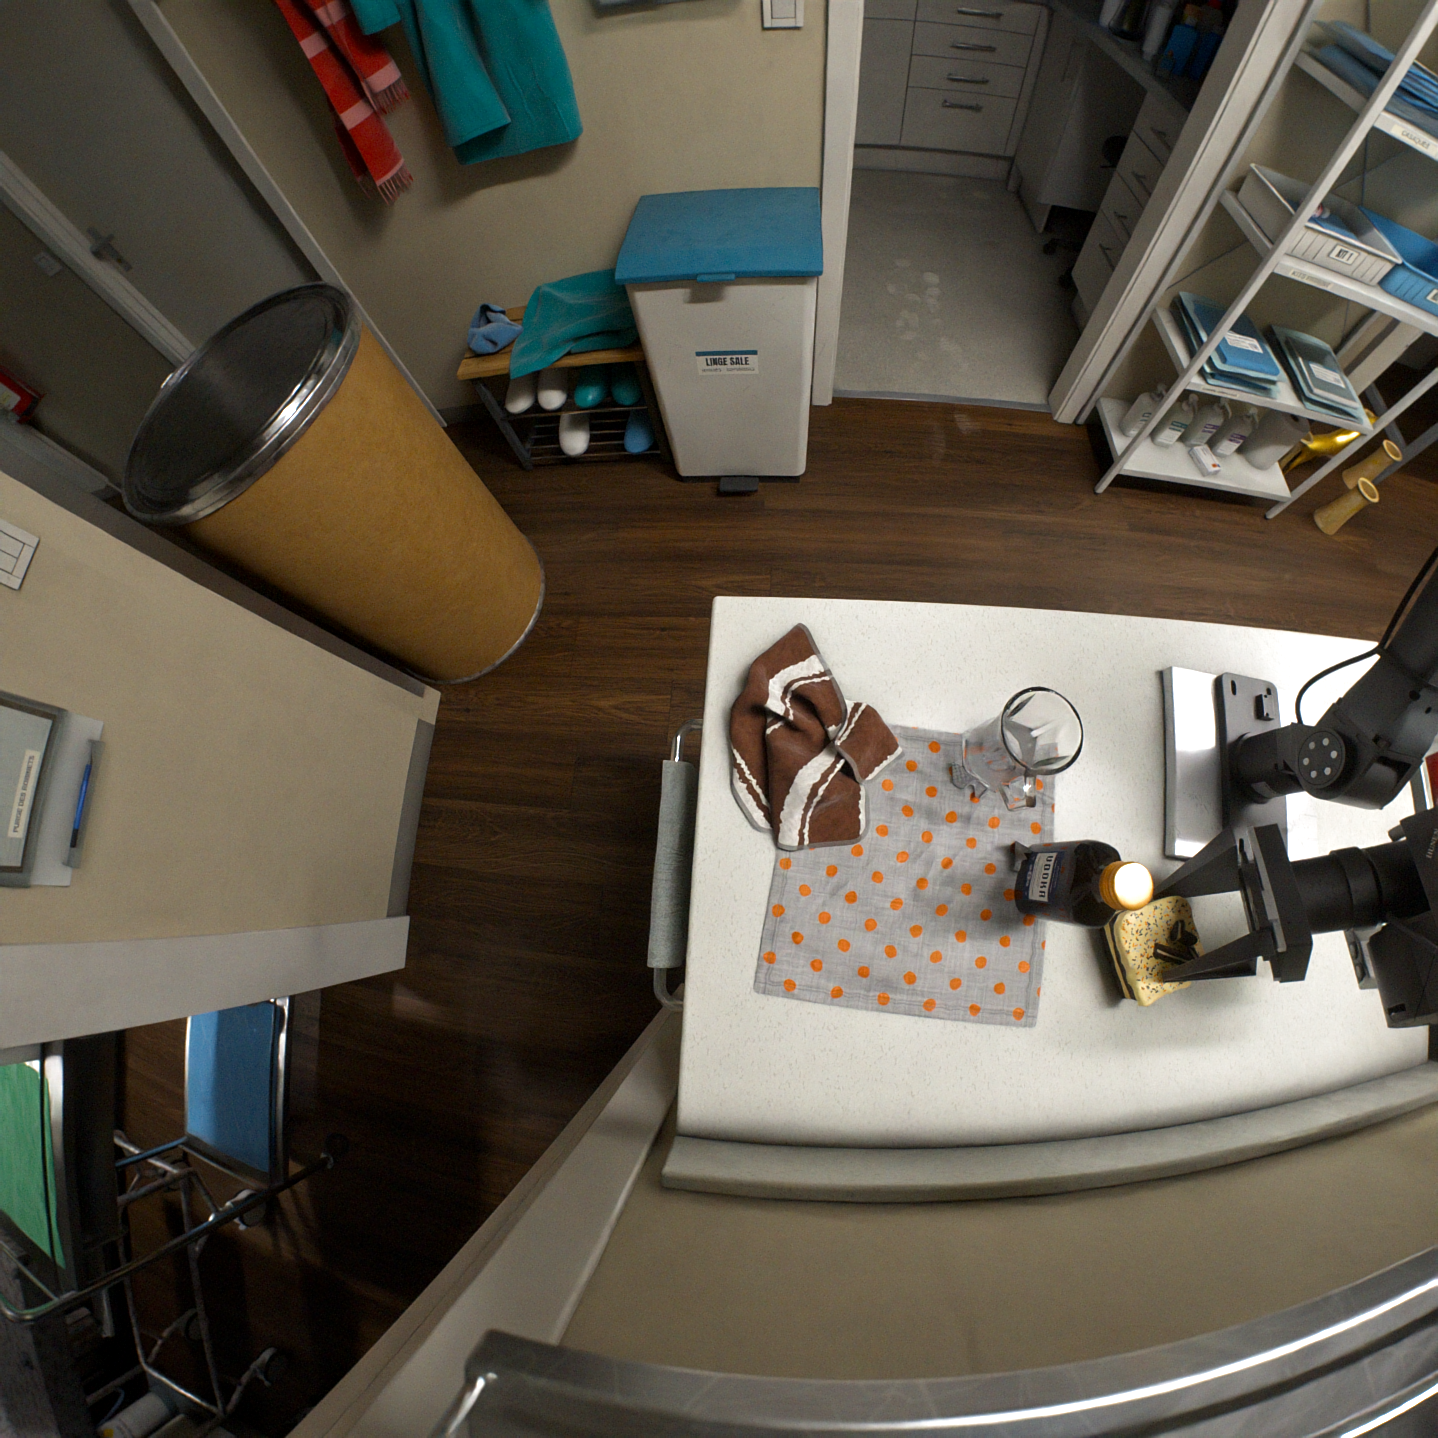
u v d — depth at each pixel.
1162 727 0.451
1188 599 1.420
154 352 1.281
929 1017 0.401
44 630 0.481
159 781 0.672
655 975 0.513
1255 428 1.326
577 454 1.610
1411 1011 0.195
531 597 1.496
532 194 1.036
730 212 0.977
